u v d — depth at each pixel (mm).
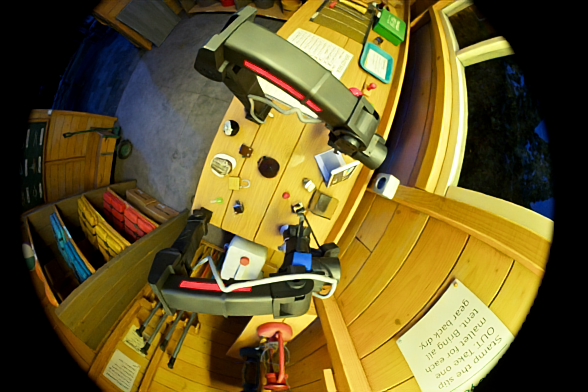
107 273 388
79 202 478
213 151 542
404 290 278
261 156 559
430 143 292
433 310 168
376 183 440
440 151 265
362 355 248
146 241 803
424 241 291
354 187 591
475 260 129
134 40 585
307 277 223
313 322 550
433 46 269
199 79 1189
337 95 170
